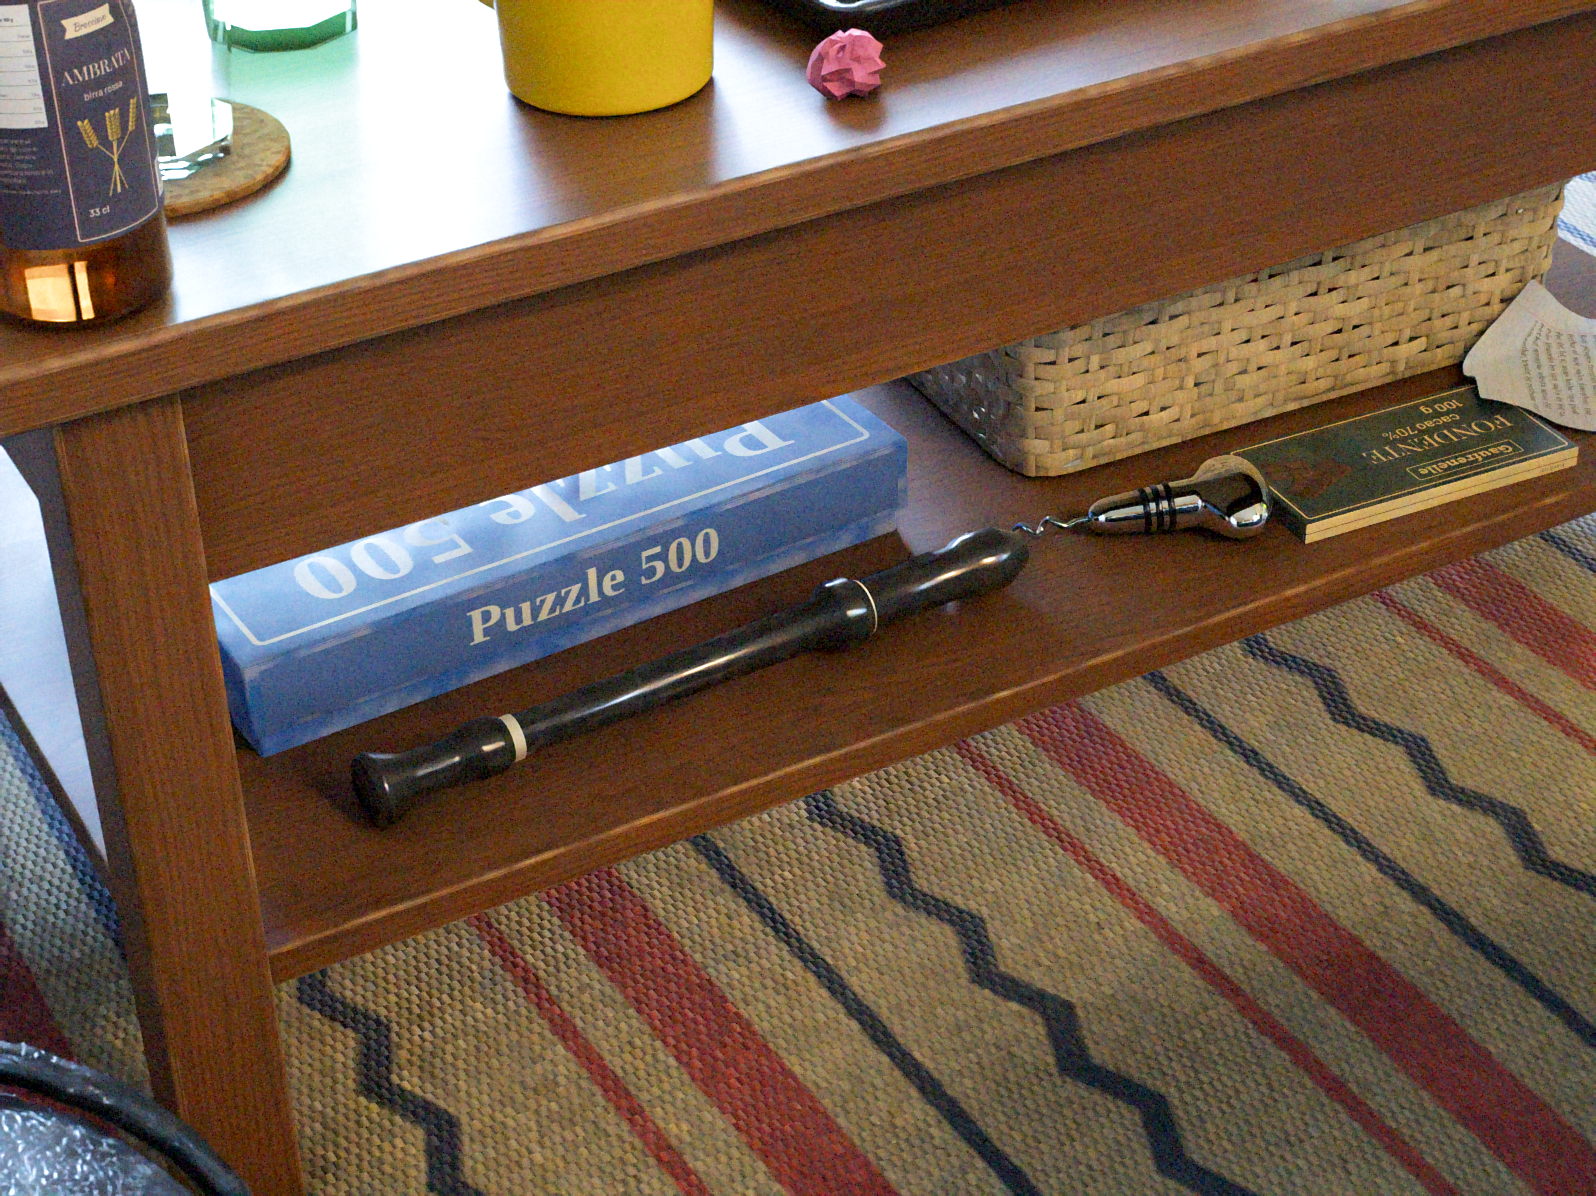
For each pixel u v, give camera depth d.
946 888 1.369
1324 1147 1.221
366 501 1.069
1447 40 1.168
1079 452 1.423
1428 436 1.427
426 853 1.193
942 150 1.070
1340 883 1.365
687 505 1.317
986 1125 1.237
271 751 1.250
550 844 1.195
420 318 0.994
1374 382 1.487
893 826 1.410
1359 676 1.503
